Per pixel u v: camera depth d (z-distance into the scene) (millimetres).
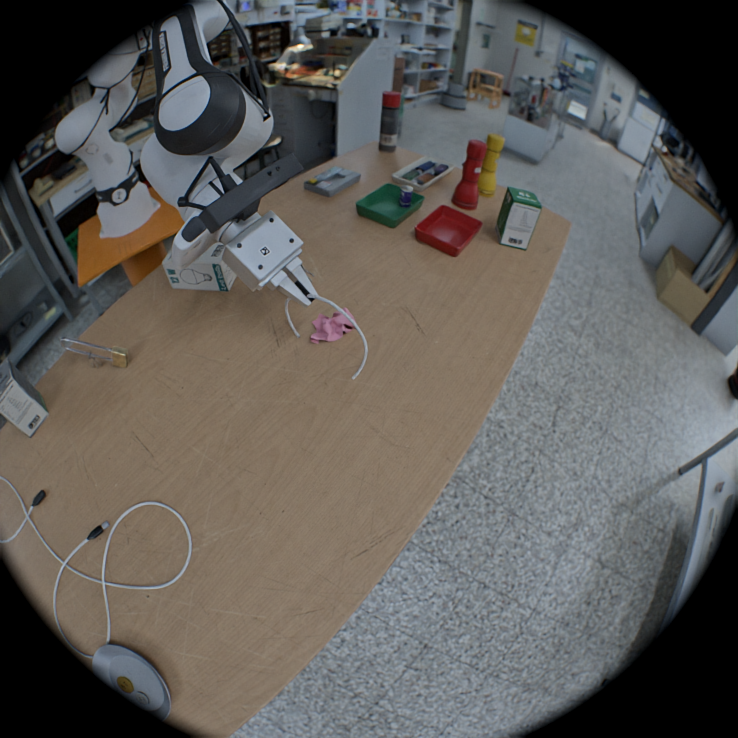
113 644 257
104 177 593
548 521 1207
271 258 410
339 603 346
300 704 809
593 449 1375
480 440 1404
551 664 858
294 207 744
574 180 2993
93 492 389
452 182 847
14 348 1413
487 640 956
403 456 449
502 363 532
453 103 3931
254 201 332
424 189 800
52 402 459
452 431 469
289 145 2470
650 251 2189
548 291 1915
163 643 290
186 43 223
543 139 2756
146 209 749
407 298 597
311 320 564
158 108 249
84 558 333
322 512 407
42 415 430
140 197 714
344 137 2213
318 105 2324
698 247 1779
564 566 1096
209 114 254
